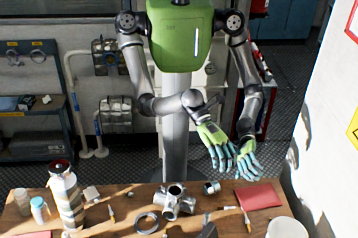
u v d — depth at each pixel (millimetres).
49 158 2425
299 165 1206
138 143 2676
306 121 1139
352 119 874
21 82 2258
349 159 896
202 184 1266
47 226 1119
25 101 2166
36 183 2355
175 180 2053
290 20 3787
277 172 2460
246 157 1174
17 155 2436
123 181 2377
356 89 855
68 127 2530
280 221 1007
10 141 2419
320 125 1045
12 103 2220
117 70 2249
